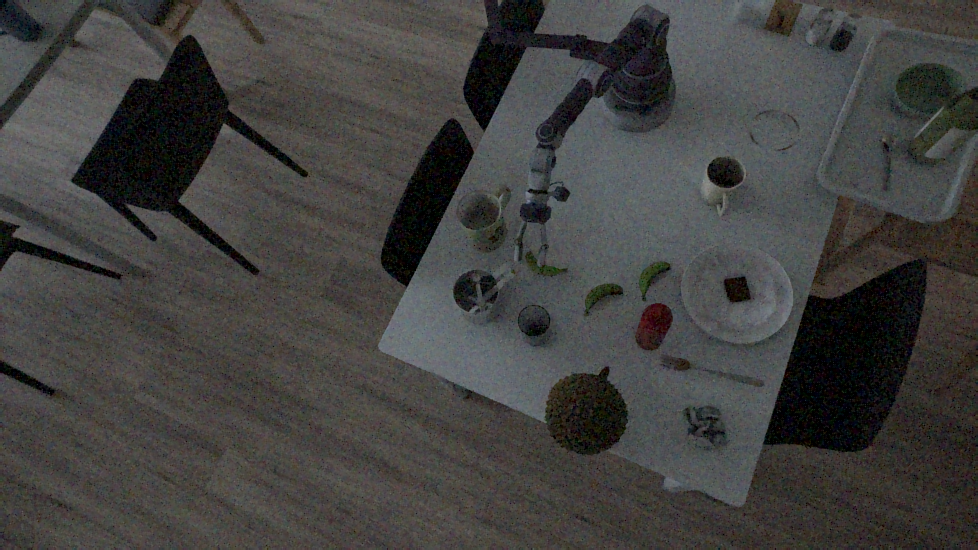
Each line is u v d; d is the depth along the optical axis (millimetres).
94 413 2233
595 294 1342
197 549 2028
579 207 1445
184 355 2265
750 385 1264
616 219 1423
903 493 1831
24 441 2231
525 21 1710
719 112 1482
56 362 2320
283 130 2548
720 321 1305
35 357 2338
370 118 2515
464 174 1513
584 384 1171
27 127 2719
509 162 1509
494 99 1698
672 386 1282
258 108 2602
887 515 1817
